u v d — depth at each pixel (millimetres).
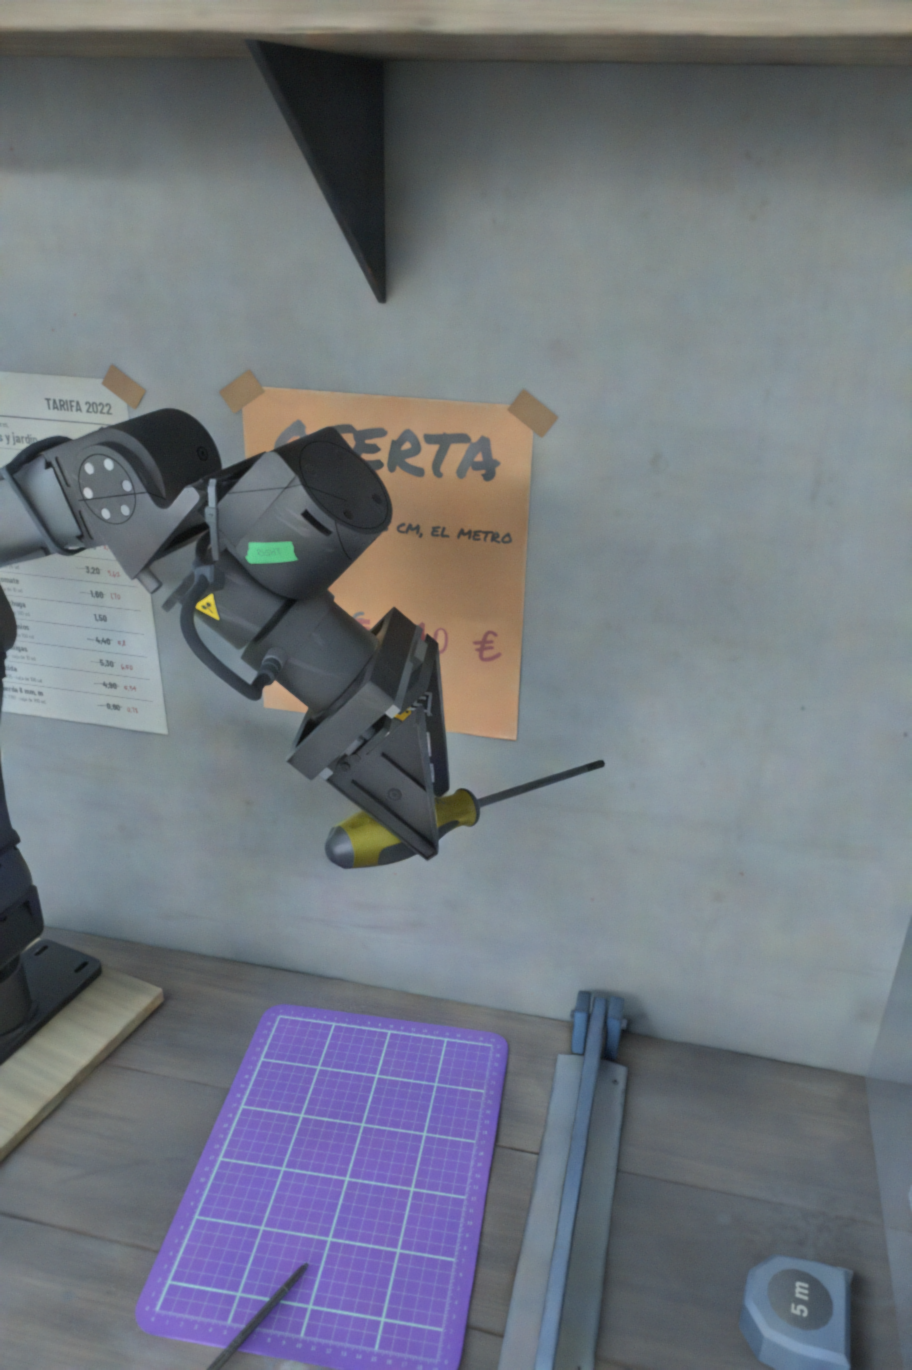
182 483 563
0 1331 707
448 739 854
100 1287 734
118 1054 915
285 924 988
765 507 713
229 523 543
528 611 787
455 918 938
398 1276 741
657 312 672
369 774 606
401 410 738
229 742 905
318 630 581
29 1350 696
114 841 989
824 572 724
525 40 442
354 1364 689
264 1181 805
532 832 877
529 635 796
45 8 447
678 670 781
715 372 681
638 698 799
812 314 653
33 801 989
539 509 749
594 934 911
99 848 998
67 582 867
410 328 712
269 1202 790
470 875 912
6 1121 834
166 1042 928
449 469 750
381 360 726
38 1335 705
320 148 560
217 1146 831
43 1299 726
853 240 629
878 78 591
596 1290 737
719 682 778
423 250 687
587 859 877
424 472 755
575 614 779
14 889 832
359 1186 803
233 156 687
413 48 513
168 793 947
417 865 921
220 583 555
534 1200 798
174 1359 693
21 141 713
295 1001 974
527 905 913
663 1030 943
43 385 791
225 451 782
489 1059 913
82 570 858
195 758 921
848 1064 913
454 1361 691
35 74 692
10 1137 822
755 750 797
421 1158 825
